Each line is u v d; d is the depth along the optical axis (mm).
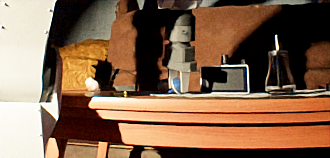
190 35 792
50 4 569
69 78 1396
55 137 727
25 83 570
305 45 1418
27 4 549
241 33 1508
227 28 1533
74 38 2396
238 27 1523
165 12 1655
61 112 694
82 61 1440
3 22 538
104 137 702
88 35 2386
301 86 1364
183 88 797
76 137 716
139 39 1614
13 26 548
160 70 1525
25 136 497
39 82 583
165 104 635
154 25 1624
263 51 1448
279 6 1548
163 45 1566
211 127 660
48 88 595
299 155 1211
